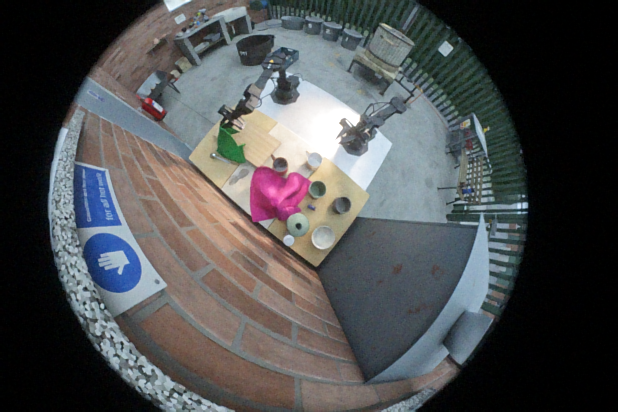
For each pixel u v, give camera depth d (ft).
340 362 0.598
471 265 0.398
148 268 0.422
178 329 0.319
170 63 4.487
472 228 0.495
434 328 0.385
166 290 0.436
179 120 5.520
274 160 2.424
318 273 2.653
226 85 5.574
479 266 0.394
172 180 1.453
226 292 0.754
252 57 4.966
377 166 2.855
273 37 5.097
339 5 2.640
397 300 0.854
